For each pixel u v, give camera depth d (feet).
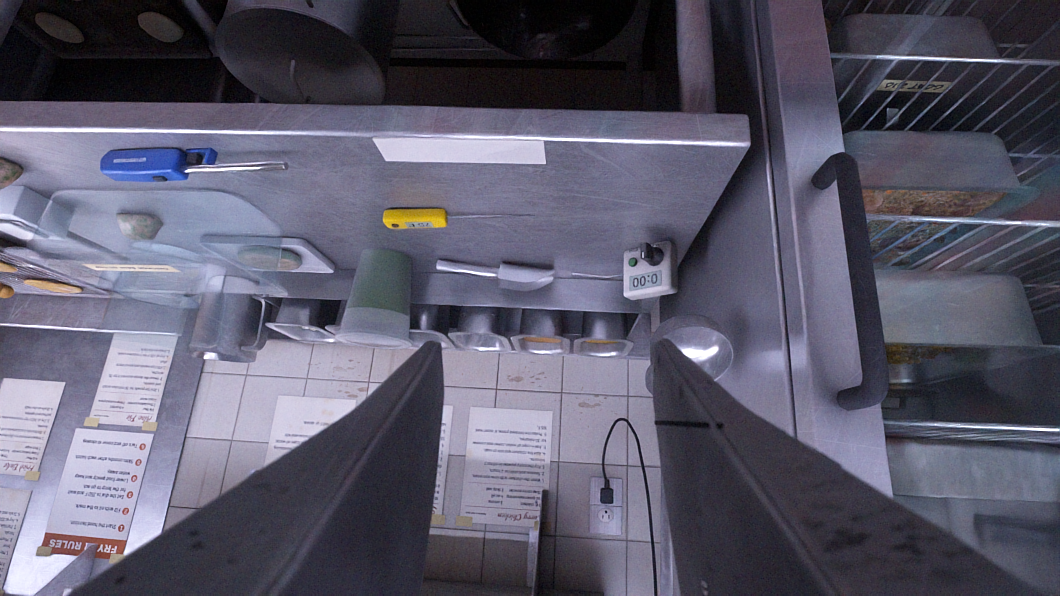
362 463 0.207
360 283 2.760
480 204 2.271
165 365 4.187
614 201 2.174
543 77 4.955
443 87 4.965
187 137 1.885
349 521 0.193
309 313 3.230
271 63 3.142
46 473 3.960
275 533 0.167
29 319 3.933
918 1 3.238
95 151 2.013
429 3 3.925
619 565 3.632
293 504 0.181
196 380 4.146
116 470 3.940
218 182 2.209
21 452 4.009
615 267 2.914
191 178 2.188
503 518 3.751
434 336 3.606
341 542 0.187
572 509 3.759
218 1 5.044
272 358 4.199
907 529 0.165
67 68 5.220
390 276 2.783
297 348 4.217
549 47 3.908
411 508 0.266
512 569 3.651
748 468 0.200
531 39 3.897
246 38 3.006
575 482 3.816
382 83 3.372
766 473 0.195
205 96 5.027
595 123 1.787
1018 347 1.970
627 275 2.606
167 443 3.998
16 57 4.520
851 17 2.571
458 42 4.289
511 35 3.855
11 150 2.037
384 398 0.256
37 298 3.985
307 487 0.190
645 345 3.684
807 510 0.175
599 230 2.457
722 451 0.218
